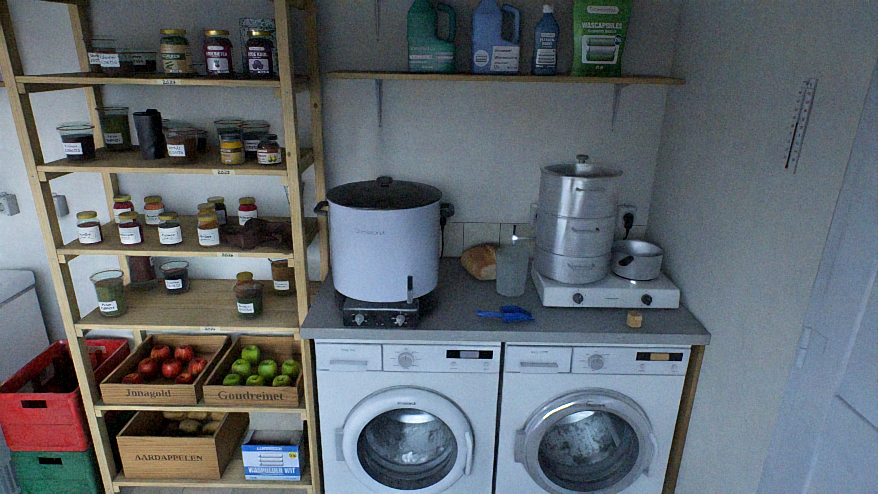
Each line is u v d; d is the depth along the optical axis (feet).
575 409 5.861
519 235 7.399
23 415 6.612
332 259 5.722
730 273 5.249
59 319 7.878
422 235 5.426
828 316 3.885
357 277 5.458
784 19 4.491
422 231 5.411
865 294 3.565
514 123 6.903
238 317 6.513
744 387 4.979
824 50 4.018
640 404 6.022
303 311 6.220
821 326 3.954
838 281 3.794
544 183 5.907
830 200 3.930
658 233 6.970
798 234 4.272
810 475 4.078
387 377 5.890
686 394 5.979
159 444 6.970
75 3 6.115
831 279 3.862
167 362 7.191
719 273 5.453
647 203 7.261
